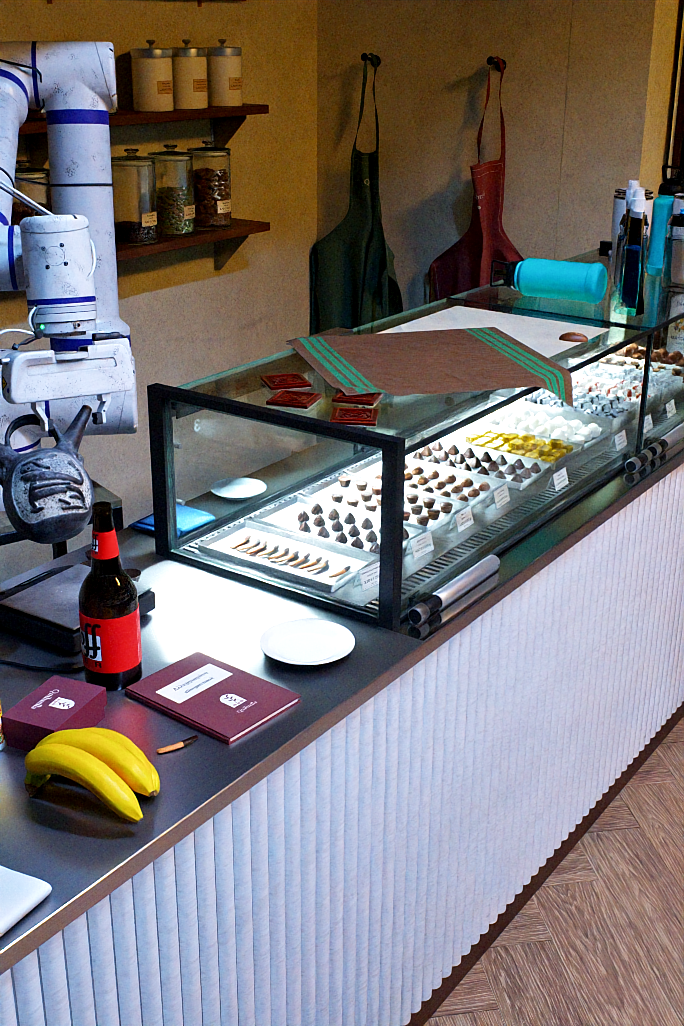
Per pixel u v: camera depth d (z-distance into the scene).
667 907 2.692
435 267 3.950
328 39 3.963
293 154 4.016
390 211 4.024
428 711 2.025
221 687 1.776
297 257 4.158
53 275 1.757
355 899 1.952
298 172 4.059
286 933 1.811
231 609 2.036
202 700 1.741
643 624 2.871
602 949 2.568
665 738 3.334
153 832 1.474
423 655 1.940
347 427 1.916
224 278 3.868
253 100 3.793
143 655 1.886
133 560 2.216
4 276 1.869
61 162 2.284
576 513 2.447
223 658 1.879
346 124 4.020
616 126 3.503
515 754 2.383
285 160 3.988
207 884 1.592
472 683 2.146
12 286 1.890
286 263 4.115
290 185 4.039
